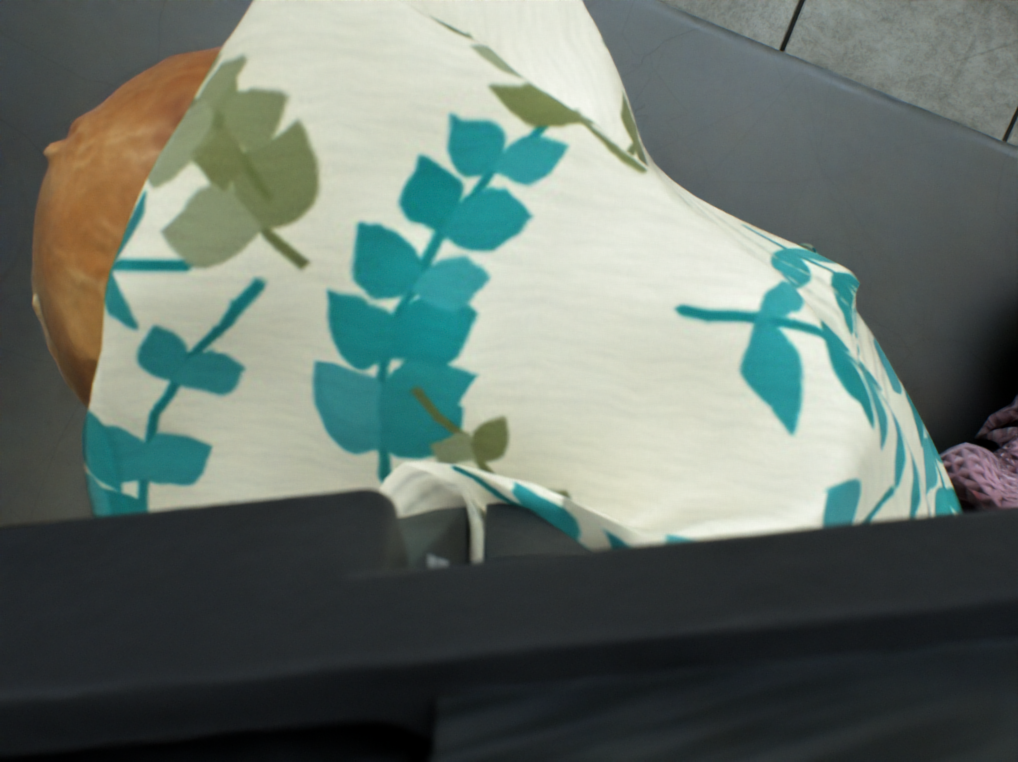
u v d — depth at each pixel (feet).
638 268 0.316
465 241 0.313
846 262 0.615
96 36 0.591
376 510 0.165
